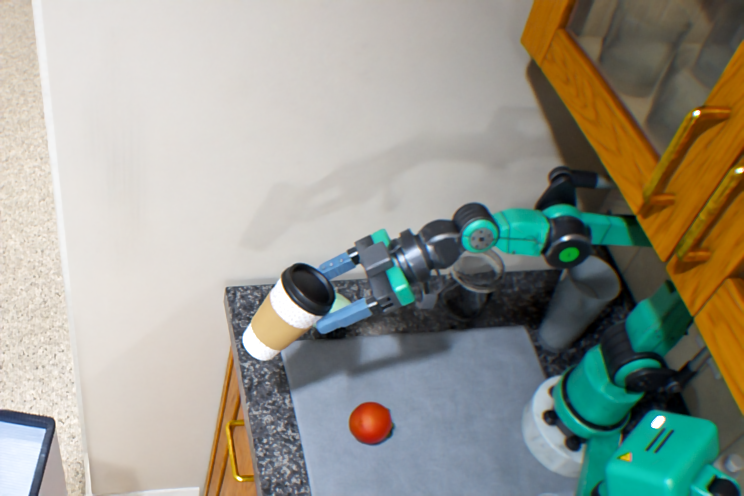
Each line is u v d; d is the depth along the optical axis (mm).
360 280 1210
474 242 719
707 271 533
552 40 723
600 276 1099
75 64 908
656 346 802
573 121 972
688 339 909
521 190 1084
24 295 2420
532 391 1065
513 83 924
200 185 1075
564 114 962
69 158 1029
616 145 640
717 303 523
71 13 851
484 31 862
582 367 907
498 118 973
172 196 1091
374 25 863
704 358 752
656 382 822
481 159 1035
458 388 1080
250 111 970
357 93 946
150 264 1208
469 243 722
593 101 667
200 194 1089
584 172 706
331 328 795
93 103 956
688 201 548
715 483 508
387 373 1104
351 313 775
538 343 1116
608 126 649
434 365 1105
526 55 887
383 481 1006
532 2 823
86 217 1120
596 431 910
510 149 1018
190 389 1509
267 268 1223
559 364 1091
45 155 2794
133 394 1517
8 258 2514
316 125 989
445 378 1092
